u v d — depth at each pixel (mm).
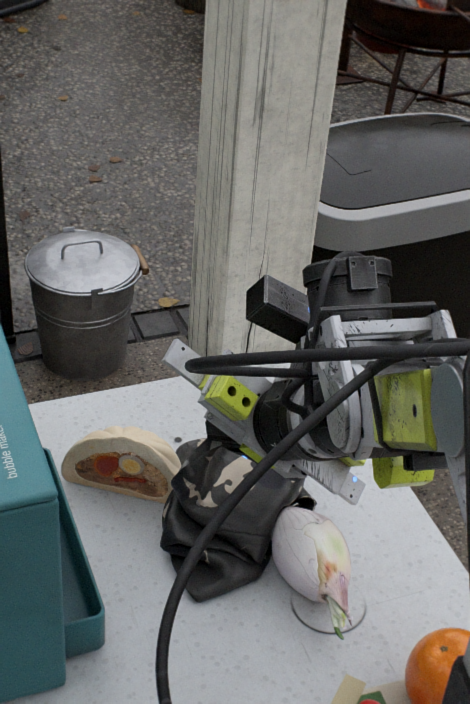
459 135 1892
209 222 1075
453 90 3445
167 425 1045
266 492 919
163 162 2959
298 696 820
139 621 864
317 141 1002
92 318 2110
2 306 2240
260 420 804
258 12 901
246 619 873
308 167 1016
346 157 1792
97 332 2140
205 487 916
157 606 877
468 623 884
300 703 816
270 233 1048
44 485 680
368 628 874
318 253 1756
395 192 1733
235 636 859
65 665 789
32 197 2772
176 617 870
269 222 1040
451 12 2542
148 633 856
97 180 2855
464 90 3450
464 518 469
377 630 873
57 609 745
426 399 518
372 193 1726
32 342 2312
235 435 840
